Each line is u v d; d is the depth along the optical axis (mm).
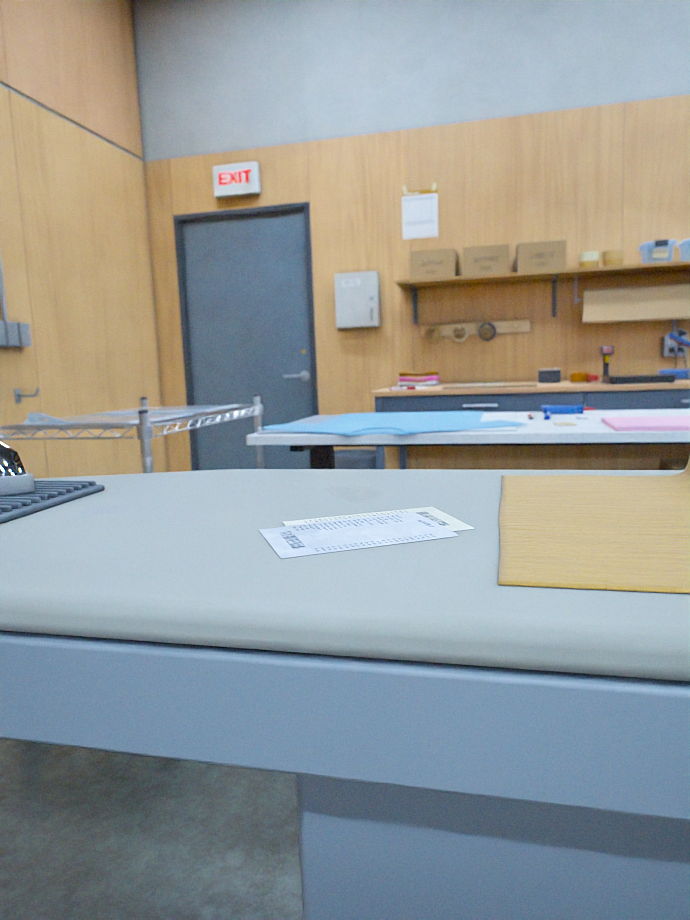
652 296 3557
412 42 3866
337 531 477
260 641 333
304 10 3987
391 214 4026
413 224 4003
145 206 4387
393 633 316
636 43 3593
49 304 3471
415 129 3921
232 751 346
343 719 328
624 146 3669
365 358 4195
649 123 3623
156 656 349
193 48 4184
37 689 371
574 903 381
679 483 601
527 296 3906
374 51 3924
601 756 299
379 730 324
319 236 4152
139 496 648
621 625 297
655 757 293
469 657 308
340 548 435
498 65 3774
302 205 4150
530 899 388
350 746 329
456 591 348
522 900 389
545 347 3923
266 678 335
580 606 321
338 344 4224
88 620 356
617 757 297
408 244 4028
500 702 307
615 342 3827
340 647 323
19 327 3191
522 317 3930
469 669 313
